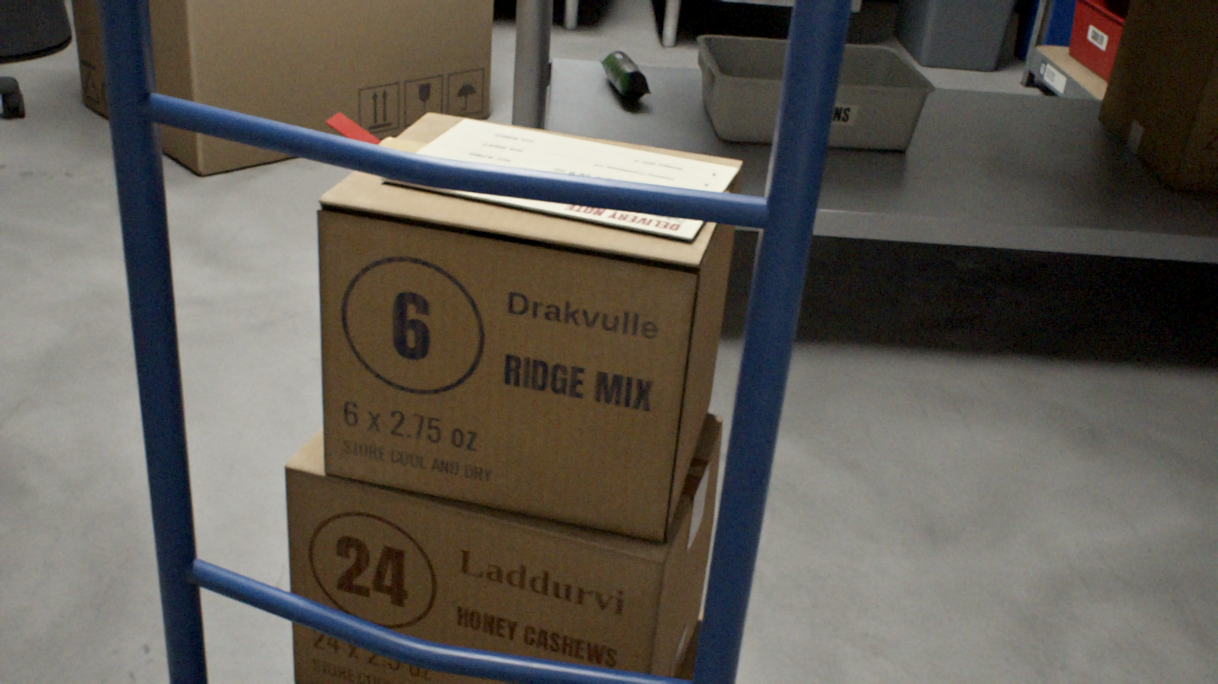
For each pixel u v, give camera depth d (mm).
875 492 1597
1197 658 1363
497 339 760
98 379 1681
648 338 737
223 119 631
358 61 2478
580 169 817
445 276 749
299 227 2178
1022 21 3653
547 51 2312
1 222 2093
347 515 848
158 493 759
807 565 1451
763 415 630
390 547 850
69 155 2384
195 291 1931
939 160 2009
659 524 794
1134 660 1352
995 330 2047
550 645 845
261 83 2345
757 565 1443
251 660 1240
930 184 1904
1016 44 3700
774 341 610
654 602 804
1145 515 1603
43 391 1643
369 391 798
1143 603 1441
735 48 2162
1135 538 1555
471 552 830
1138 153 2106
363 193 759
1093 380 1920
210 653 1244
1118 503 1622
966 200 1855
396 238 745
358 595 878
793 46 549
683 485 855
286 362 1763
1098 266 2326
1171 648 1375
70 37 3013
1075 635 1380
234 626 1281
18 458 1507
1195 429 1812
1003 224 1787
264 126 624
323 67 2427
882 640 1346
